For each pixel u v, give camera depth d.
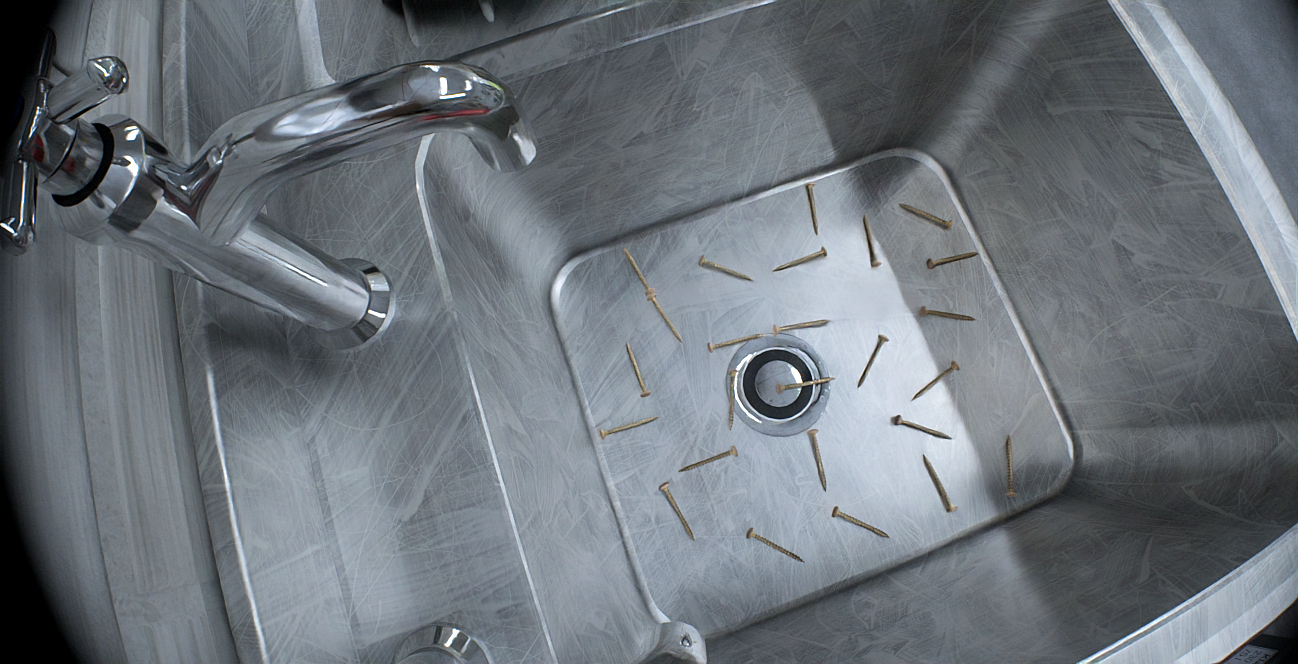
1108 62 0.354
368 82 0.166
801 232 0.557
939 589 0.403
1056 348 0.494
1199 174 0.319
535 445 0.346
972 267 0.546
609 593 0.386
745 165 0.508
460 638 0.248
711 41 0.351
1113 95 0.360
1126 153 0.365
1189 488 0.365
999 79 0.452
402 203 0.306
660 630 0.170
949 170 0.561
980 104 0.483
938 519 0.493
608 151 0.420
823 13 0.360
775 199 0.565
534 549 0.282
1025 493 0.496
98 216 0.142
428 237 0.301
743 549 0.490
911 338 0.531
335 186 0.309
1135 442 0.430
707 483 0.503
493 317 0.355
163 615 0.178
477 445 0.276
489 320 0.345
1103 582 0.313
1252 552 0.262
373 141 0.172
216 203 0.169
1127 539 0.351
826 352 0.529
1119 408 0.441
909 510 0.495
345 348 0.282
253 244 0.200
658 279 0.548
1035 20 0.393
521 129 0.199
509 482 0.283
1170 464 0.392
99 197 0.141
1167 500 0.375
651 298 0.536
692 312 0.540
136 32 0.251
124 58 0.238
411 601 0.259
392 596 0.260
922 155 0.572
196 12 0.283
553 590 0.286
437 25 0.341
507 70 0.324
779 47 0.378
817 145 0.519
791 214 0.561
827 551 0.489
